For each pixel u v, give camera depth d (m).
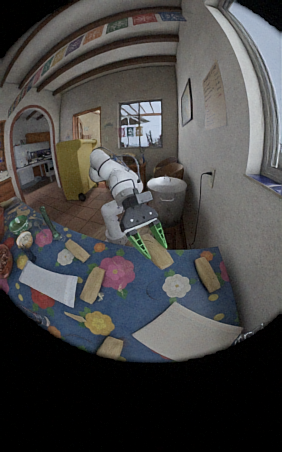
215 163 0.528
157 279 0.229
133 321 0.086
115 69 1.657
